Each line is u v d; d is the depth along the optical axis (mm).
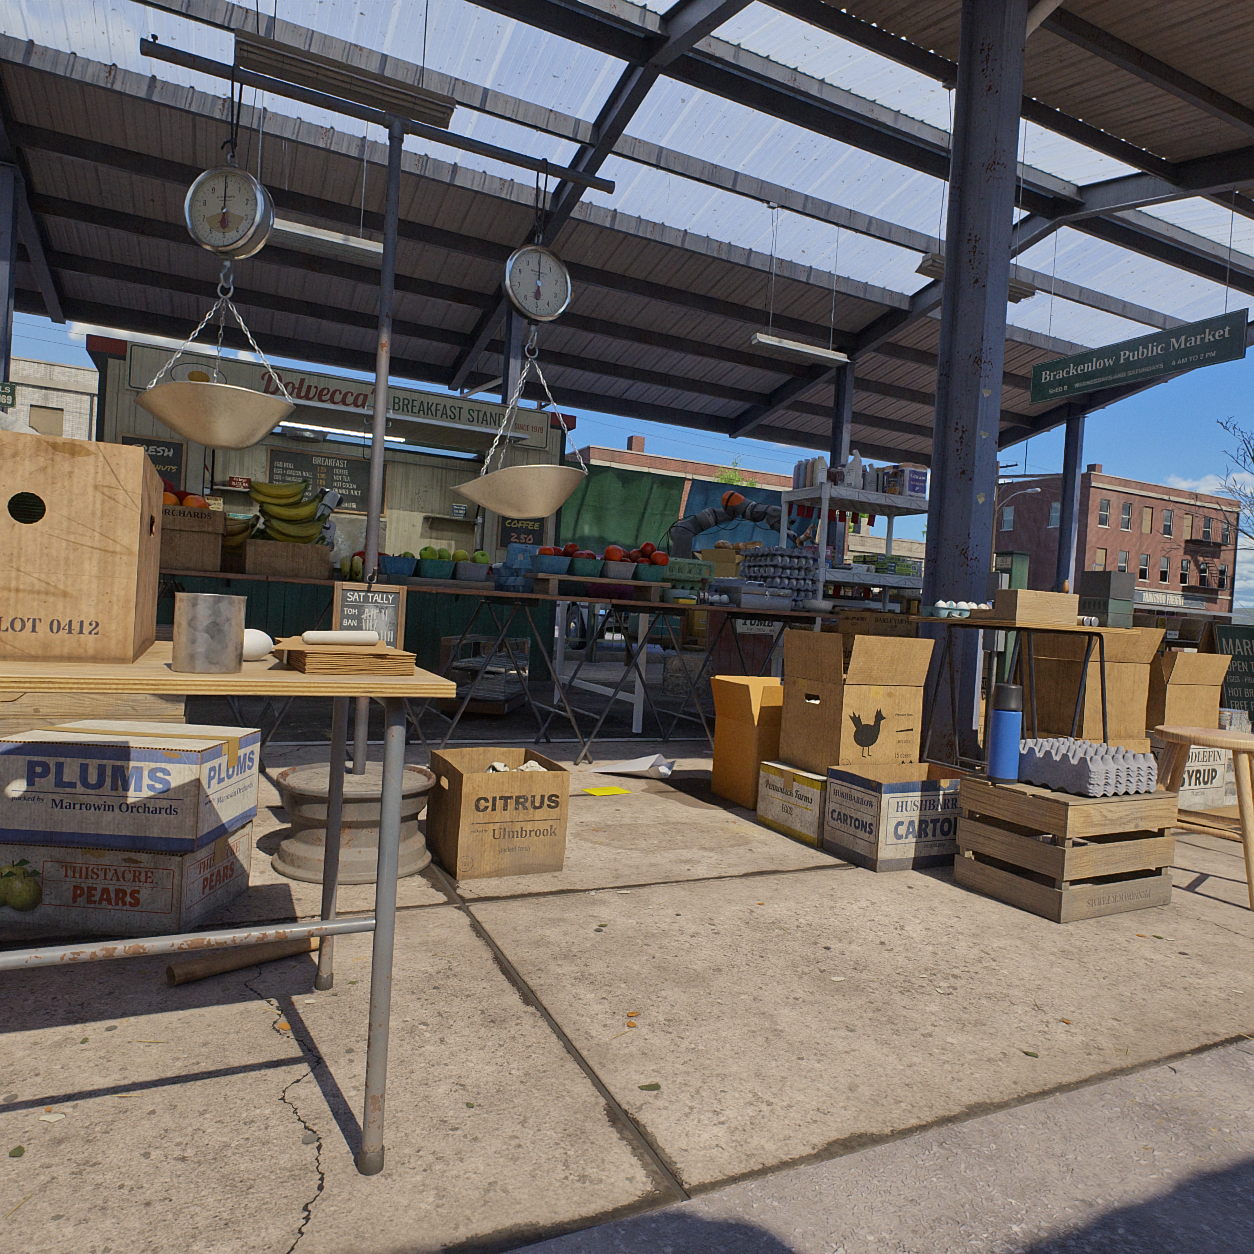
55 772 1669
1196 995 1712
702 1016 1490
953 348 4119
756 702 3448
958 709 3900
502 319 11311
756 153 8830
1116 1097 1310
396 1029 1379
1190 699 3583
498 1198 1004
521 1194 1013
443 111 5249
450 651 5094
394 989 1518
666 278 11026
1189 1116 1270
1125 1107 1284
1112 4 5980
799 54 7402
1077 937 2001
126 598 997
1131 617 2875
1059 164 8874
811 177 9223
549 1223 968
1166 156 8277
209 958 1523
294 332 12140
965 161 4111
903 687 2770
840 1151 1134
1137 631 2858
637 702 4738
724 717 3300
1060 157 8715
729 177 9038
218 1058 1262
